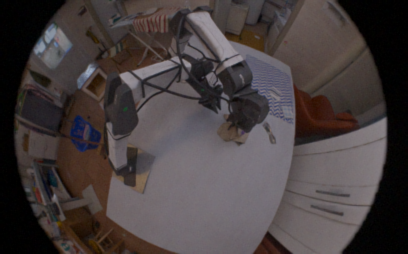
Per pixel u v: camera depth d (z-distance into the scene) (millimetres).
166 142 520
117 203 428
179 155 506
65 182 990
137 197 448
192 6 773
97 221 896
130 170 425
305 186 381
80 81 850
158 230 405
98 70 941
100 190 1071
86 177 1094
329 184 235
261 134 536
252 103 248
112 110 199
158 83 242
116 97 164
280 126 549
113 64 1622
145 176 461
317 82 870
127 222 402
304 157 482
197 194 464
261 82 613
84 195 992
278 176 482
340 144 234
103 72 1033
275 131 541
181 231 410
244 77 239
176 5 775
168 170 488
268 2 1414
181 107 564
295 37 654
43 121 318
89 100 1422
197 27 203
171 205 447
